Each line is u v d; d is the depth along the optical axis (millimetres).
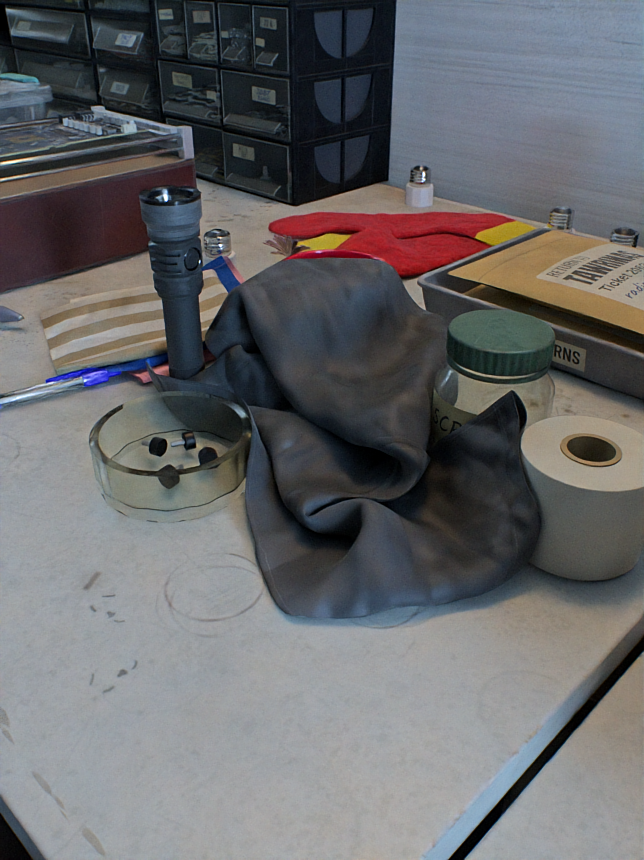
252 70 964
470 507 452
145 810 309
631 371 570
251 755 330
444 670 368
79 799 313
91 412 569
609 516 393
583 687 367
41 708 350
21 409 573
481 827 1091
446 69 981
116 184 798
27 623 394
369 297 550
